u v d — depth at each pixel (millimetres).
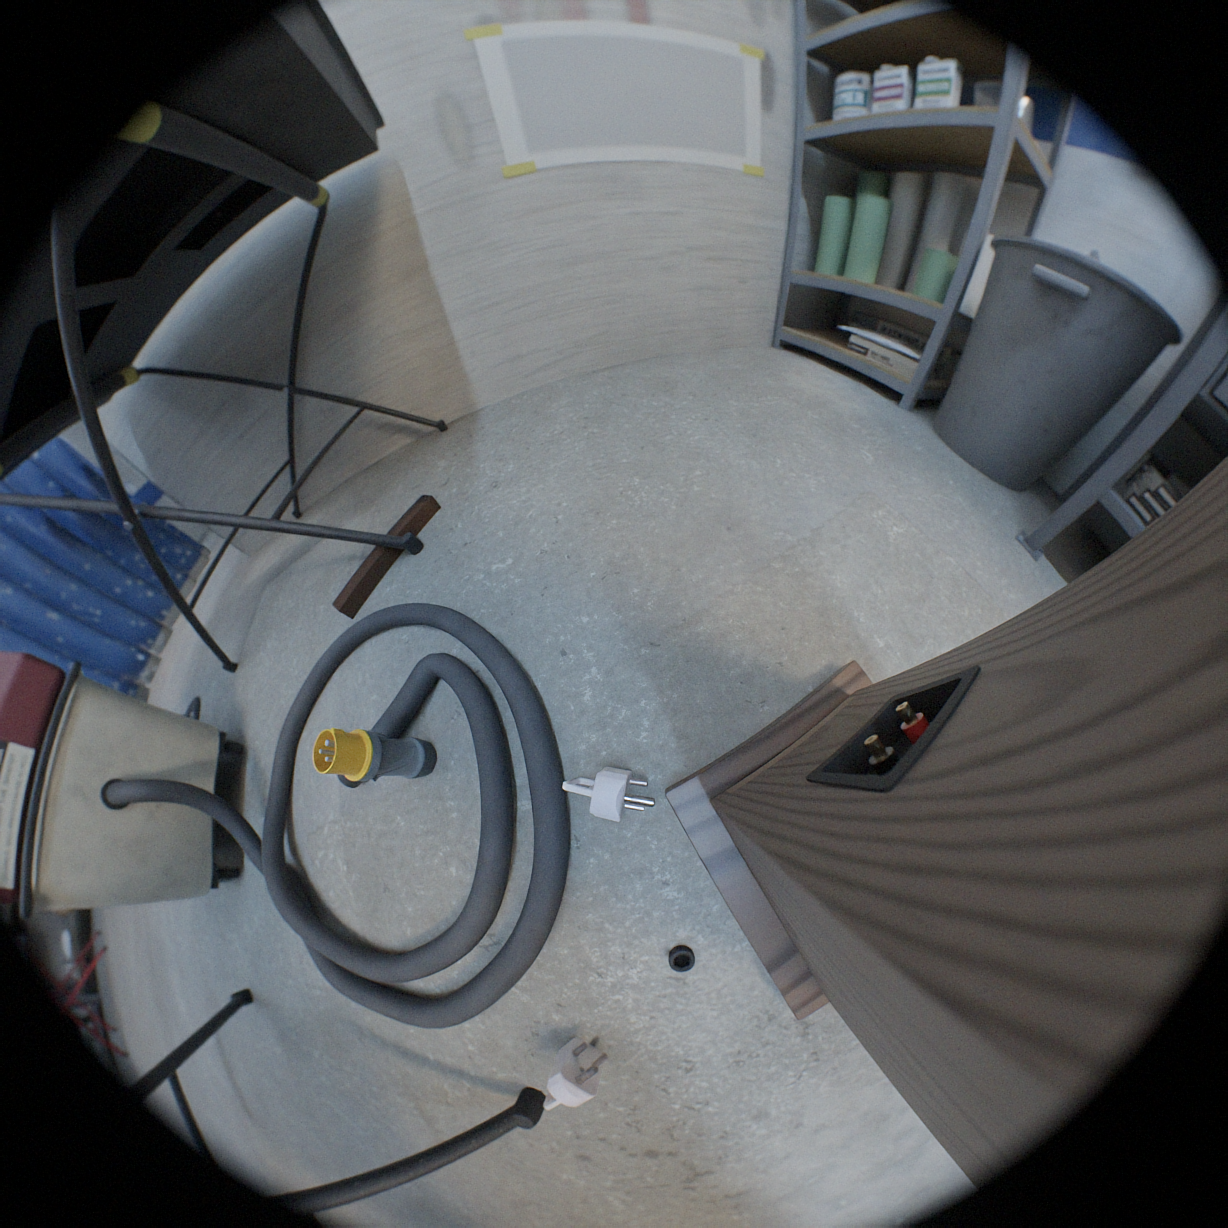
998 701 57
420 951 161
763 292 758
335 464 801
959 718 72
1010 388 248
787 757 203
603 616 377
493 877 207
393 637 414
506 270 546
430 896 217
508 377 851
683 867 220
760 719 283
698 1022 124
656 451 556
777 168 319
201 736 233
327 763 188
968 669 90
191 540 532
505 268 540
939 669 123
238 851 216
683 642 343
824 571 361
